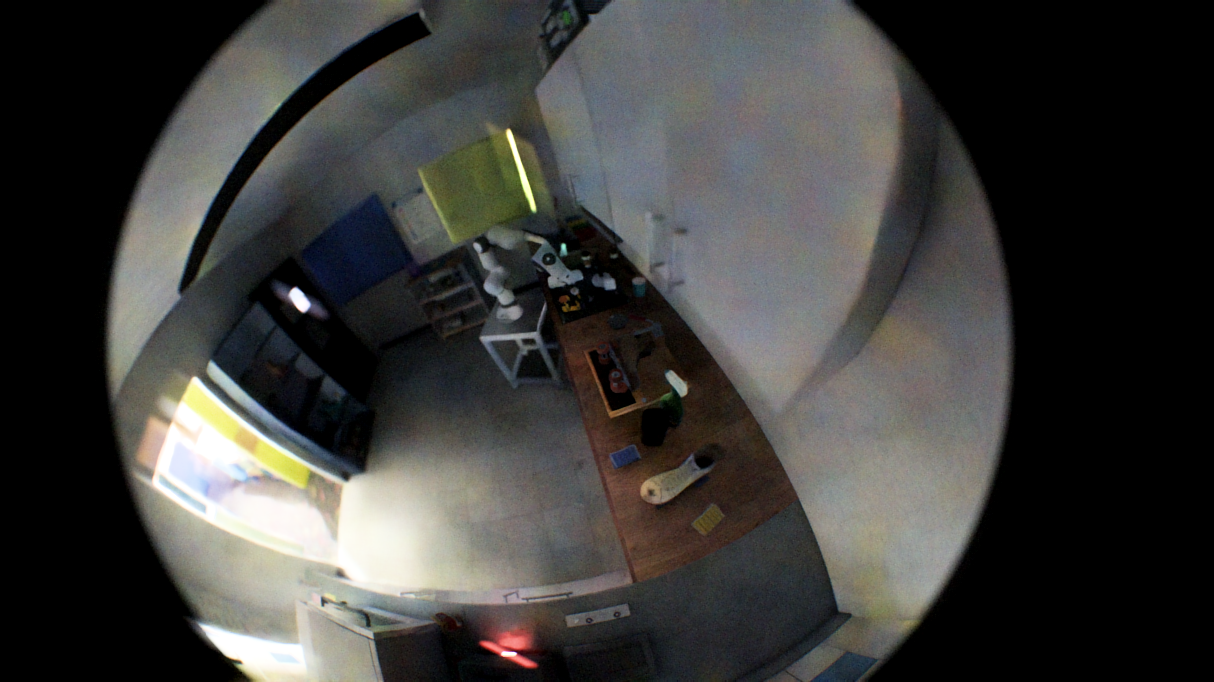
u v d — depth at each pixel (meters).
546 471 1.782
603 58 0.333
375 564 1.362
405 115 1.485
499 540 1.476
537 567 1.301
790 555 0.425
